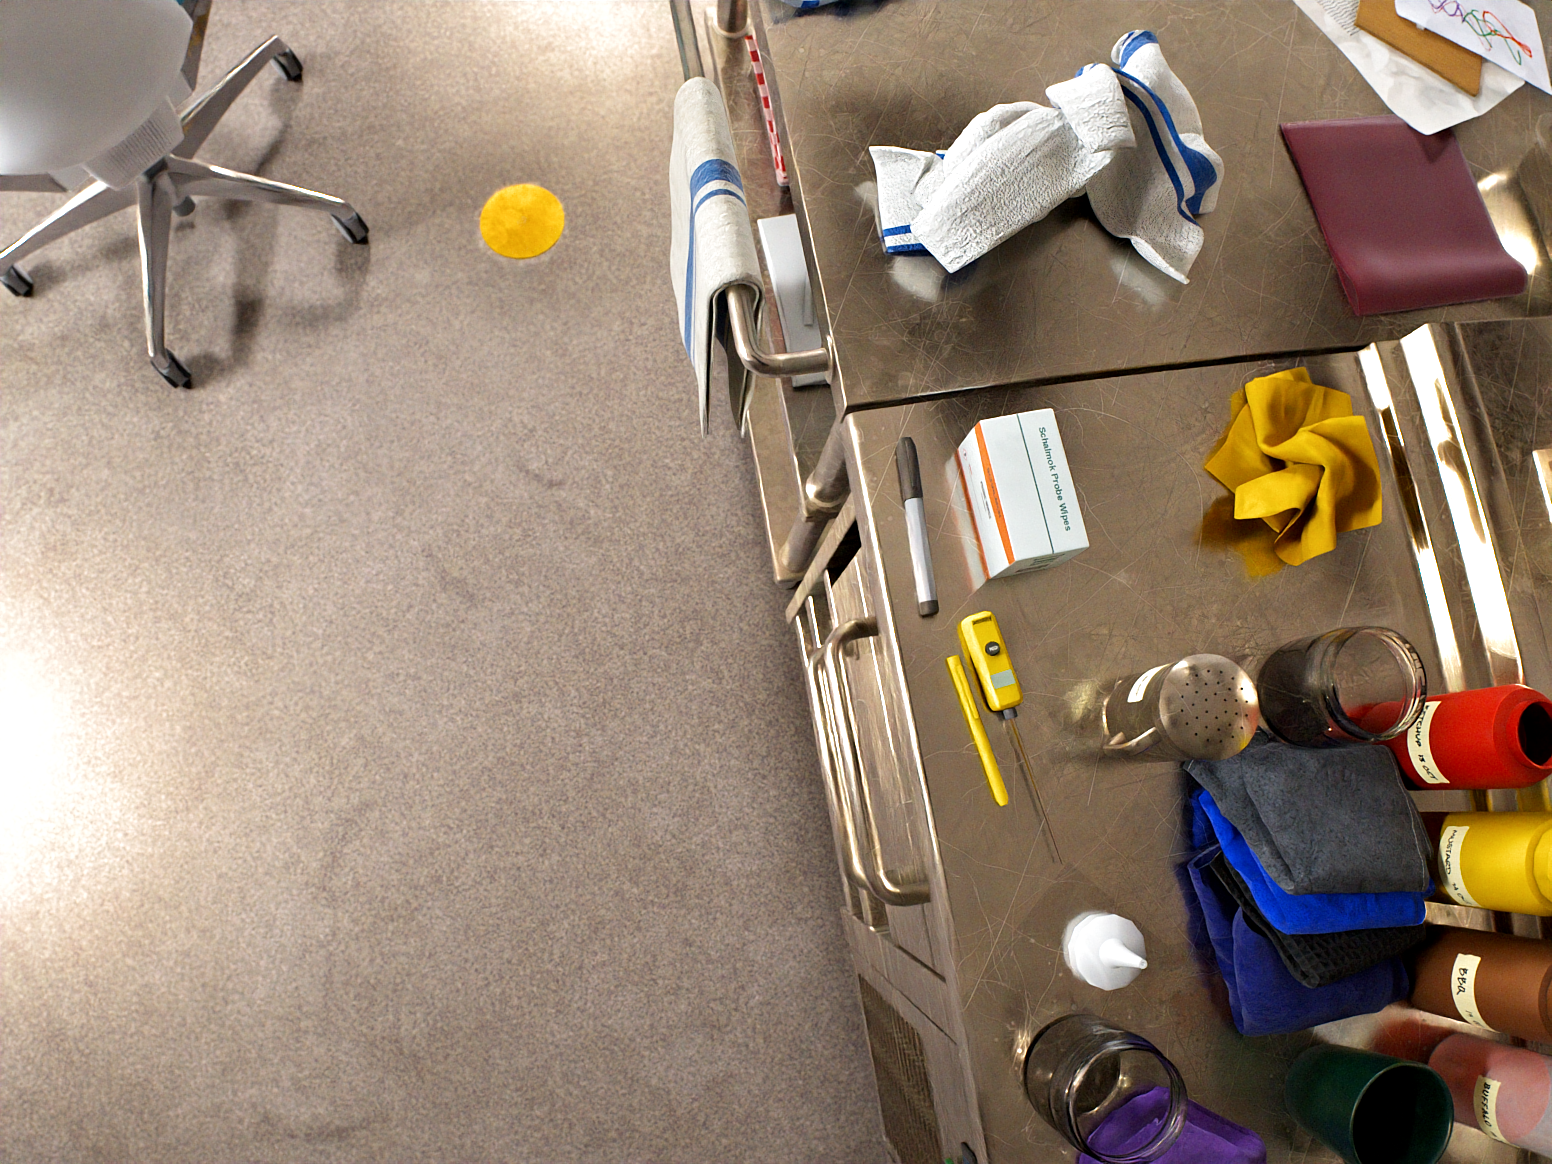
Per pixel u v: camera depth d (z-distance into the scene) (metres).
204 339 1.607
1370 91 0.787
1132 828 0.692
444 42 1.699
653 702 1.556
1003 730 0.697
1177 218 0.745
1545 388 0.701
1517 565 0.679
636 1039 1.488
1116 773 0.696
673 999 1.497
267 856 1.501
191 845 1.498
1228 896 0.678
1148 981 0.678
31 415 1.578
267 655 1.541
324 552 1.567
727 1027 1.495
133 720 1.519
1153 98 0.677
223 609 1.548
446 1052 1.473
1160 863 0.689
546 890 1.511
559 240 1.653
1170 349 0.742
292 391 1.600
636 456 1.608
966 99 0.764
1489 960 0.598
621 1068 1.481
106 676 1.526
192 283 1.619
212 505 1.570
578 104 1.690
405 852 1.510
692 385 1.628
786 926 1.519
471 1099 1.466
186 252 1.627
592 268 1.648
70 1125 1.431
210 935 1.481
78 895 1.479
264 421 1.591
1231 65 0.782
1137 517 0.722
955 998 0.686
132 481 1.570
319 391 1.602
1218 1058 0.672
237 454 1.582
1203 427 0.734
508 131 1.678
